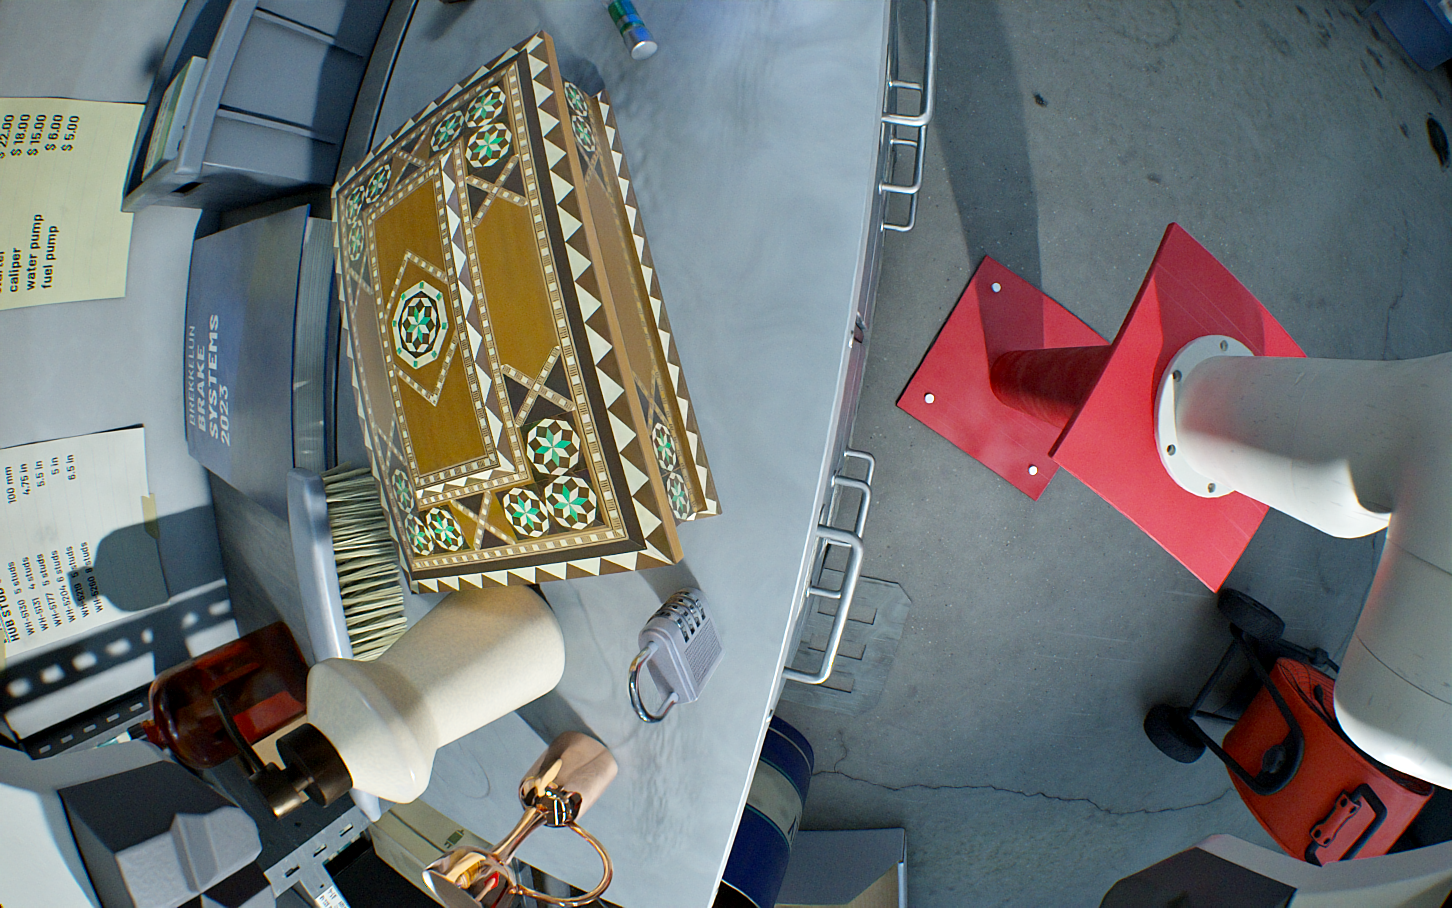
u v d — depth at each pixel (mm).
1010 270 968
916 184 452
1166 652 937
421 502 188
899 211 1017
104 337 253
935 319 1030
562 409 167
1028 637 1048
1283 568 804
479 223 165
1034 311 954
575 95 194
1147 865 964
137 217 256
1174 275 293
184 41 203
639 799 271
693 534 235
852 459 1120
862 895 1269
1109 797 1006
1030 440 992
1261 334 270
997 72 894
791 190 202
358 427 295
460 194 165
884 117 308
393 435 191
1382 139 456
